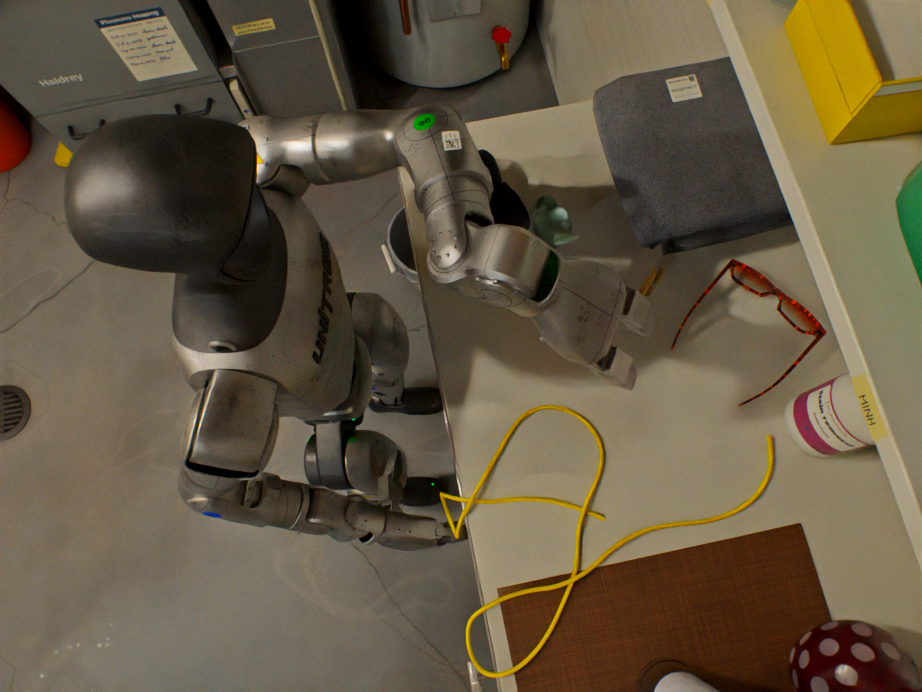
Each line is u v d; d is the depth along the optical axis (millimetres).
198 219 421
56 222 1885
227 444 571
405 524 870
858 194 431
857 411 643
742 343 809
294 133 620
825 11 420
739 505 755
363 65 2011
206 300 568
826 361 800
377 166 629
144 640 1568
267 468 1677
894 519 747
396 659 1546
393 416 1707
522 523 755
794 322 815
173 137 420
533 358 809
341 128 608
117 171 410
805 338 809
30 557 1627
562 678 708
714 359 804
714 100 804
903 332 404
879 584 728
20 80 1352
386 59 1881
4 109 1830
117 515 1651
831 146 441
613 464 771
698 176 782
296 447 1690
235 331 578
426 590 1588
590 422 786
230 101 1544
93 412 1727
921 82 384
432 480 1640
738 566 735
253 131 624
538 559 744
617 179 813
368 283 1811
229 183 428
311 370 640
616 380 596
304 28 1443
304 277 626
